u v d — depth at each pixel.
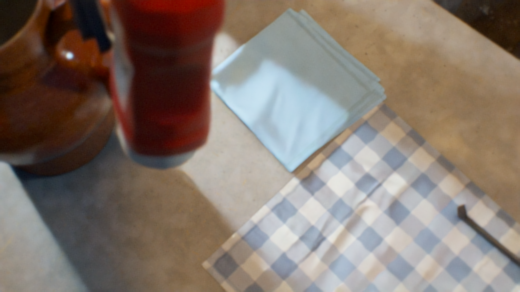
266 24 0.818
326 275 0.717
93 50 0.626
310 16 0.823
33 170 0.736
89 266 0.716
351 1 0.831
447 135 0.774
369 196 0.747
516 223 0.739
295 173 0.755
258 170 0.755
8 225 0.729
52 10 0.564
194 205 0.740
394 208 0.743
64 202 0.739
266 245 0.726
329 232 0.732
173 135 0.355
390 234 0.733
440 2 1.857
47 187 0.744
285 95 0.782
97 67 0.628
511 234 0.735
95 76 0.626
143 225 0.732
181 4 0.276
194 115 0.349
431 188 0.751
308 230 0.733
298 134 0.766
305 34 0.810
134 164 0.755
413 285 0.713
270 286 0.711
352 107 0.779
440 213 0.742
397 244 0.729
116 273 0.714
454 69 0.803
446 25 0.823
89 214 0.735
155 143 0.358
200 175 0.752
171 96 0.334
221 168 0.755
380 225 0.736
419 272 0.719
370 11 0.827
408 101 0.788
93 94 0.627
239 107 0.771
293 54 0.800
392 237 0.731
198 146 0.374
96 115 0.645
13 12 0.708
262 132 0.761
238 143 0.766
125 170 0.752
